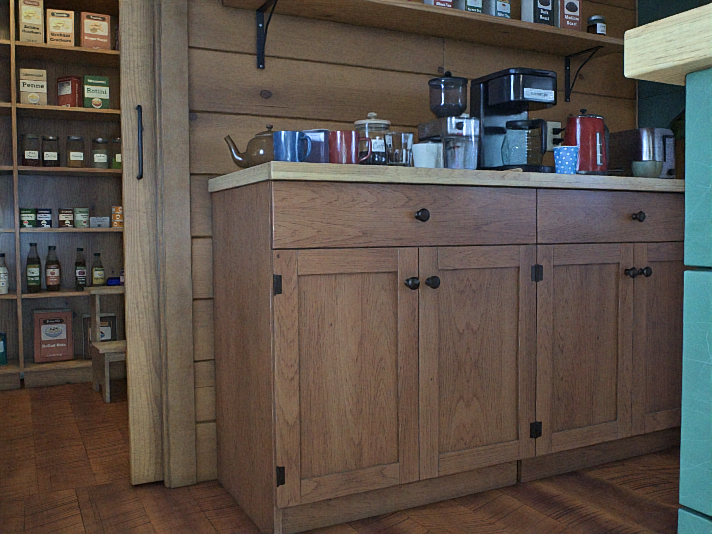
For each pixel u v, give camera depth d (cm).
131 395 198.4
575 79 260.2
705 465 53.5
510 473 199.4
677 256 218.7
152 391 201.1
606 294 205.8
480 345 184.8
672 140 232.1
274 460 159.5
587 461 213.6
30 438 248.7
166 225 195.5
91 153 364.3
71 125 359.1
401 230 171.1
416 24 221.7
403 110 231.5
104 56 344.5
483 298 184.6
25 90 328.6
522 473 201.5
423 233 174.1
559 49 252.9
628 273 207.0
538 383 193.7
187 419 200.4
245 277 174.7
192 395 200.8
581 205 198.6
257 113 208.1
